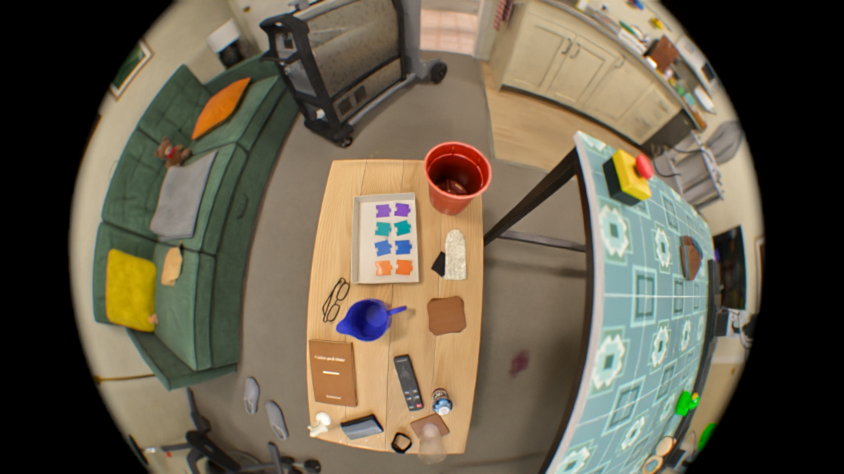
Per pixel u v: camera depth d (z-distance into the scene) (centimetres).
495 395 87.5
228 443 70.8
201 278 62.5
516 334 94.1
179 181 63.9
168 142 51.7
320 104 79.7
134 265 40.2
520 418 83.7
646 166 17.5
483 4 82.2
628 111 90.1
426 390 51.8
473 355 53.9
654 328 19.9
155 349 41.4
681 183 60.6
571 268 100.7
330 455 78.0
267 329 93.7
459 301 56.0
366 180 64.7
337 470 75.1
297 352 91.8
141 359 40.5
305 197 109.1
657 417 14.5
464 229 61.3
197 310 58.6
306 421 82.9
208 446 45.7
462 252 59.0
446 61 137.3
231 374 86.1
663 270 22.1
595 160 26.2
